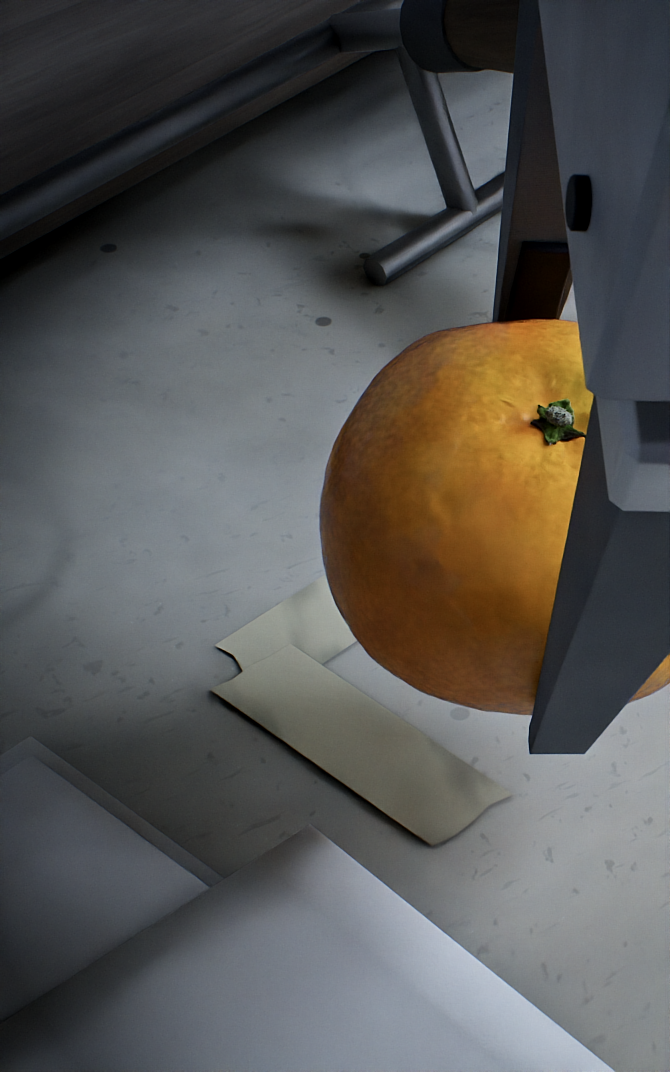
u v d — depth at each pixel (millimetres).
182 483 502
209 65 558
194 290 552
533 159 380
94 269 557
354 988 382
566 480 372
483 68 534
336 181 587
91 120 536
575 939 415
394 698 457
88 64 534
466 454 373
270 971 384
